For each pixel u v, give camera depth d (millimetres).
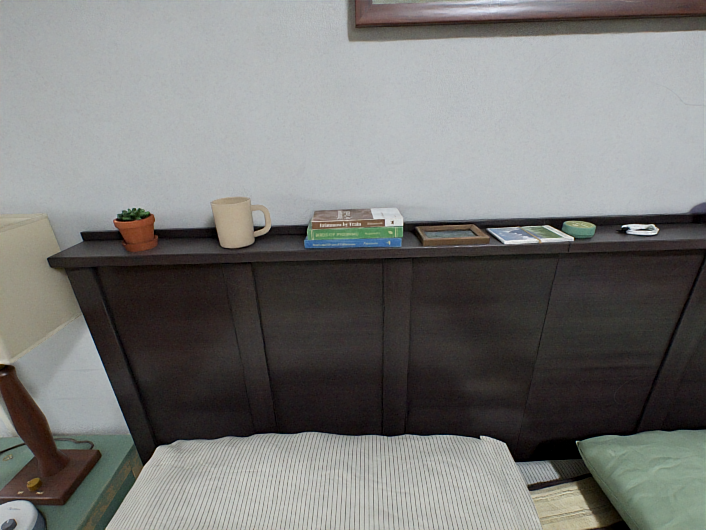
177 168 723
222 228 672
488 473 664
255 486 651
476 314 765
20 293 636
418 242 697
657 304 758
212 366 817
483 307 758
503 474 723
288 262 712
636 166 727
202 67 650
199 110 679
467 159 719
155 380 833
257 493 642
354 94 669
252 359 800
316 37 632
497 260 713
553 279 733
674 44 640
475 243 678
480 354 809
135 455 987
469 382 842
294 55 643
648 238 680
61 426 1013
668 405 865
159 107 676
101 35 628
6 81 657
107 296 741
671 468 656
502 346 800
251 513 618
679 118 690
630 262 717
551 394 859
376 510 583
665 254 710
